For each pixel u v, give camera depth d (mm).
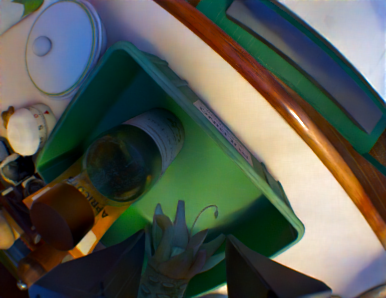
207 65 254
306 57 803
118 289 81
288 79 931
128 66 231
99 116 281
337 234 280
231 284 110
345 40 188
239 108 261
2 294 375
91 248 212
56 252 305
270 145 266
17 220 211
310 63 806
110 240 247
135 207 312
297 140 259
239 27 909
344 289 305
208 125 187
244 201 285
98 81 205
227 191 285
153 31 253
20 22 276
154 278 117
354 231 274
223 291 338
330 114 933
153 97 270
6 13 224
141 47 261
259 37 853
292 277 74
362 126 823
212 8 905
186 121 271
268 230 244
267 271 82
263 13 787
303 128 216
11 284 423
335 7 180
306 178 268
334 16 183
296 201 278
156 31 253
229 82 255
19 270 236
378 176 1094
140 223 301
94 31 201
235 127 267
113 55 187
